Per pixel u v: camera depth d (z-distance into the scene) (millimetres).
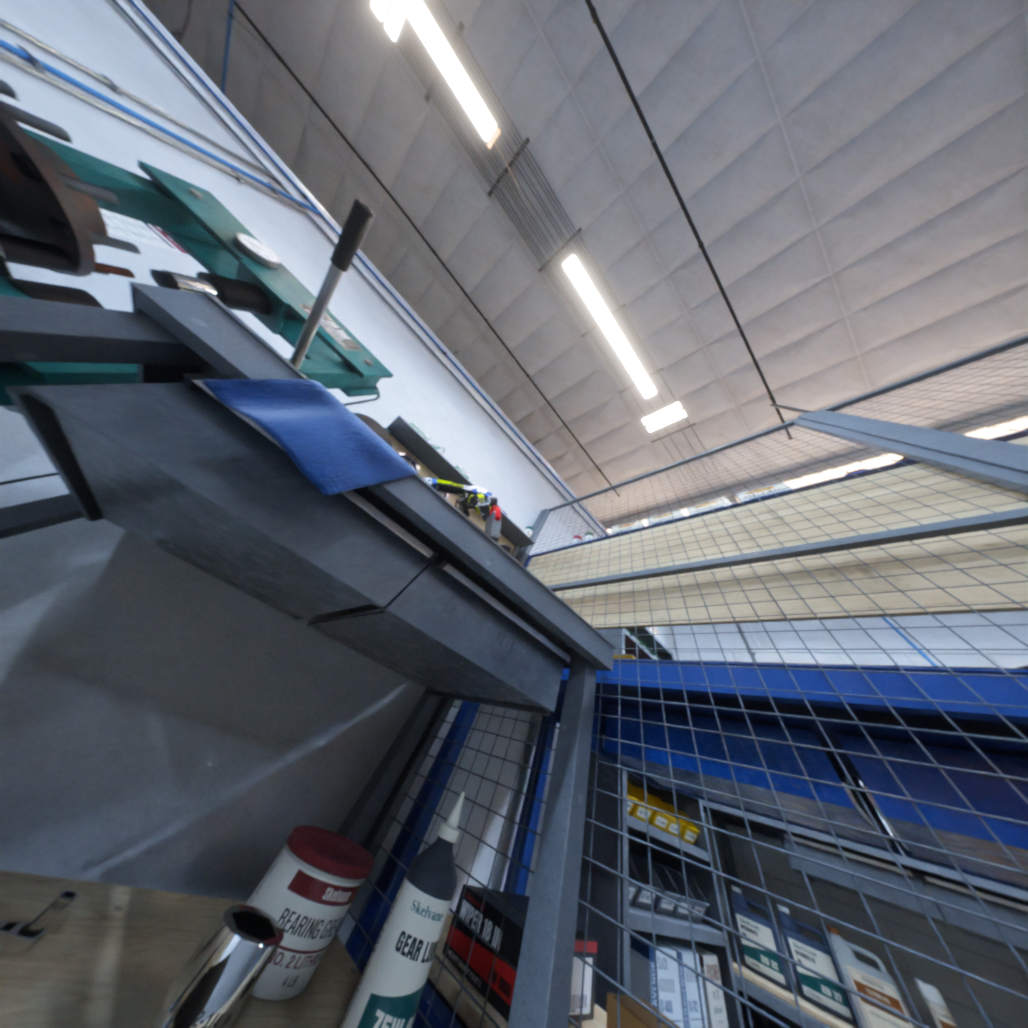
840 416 1198
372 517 480
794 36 2769
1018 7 2392
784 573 772
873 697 448
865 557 695
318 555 390
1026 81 2554
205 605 691
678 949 923
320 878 420
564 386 5524
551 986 323
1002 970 1230
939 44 2579
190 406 362
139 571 641
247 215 1436
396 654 637
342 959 452
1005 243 3071
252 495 366
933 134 2838
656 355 4725
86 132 1028
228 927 299
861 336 3834
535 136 3702
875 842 574
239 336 382
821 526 842
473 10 3237
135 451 305
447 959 552
